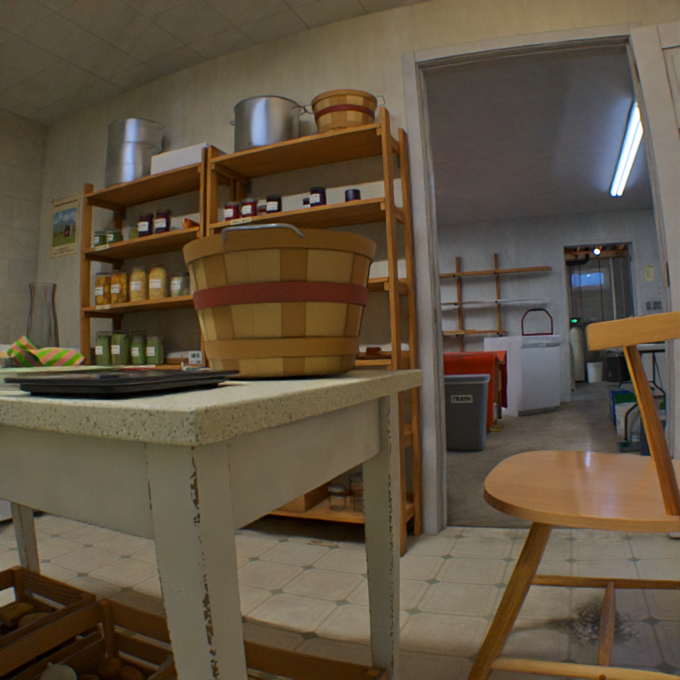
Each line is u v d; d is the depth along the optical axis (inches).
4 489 20.63
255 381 26.98
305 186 95.24
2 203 112.98
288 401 18.74
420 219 86.80
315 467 24.79
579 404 249.68
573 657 43.21
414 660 46.28
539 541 34.19
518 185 215.30
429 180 88.43
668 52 68.97
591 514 30.00
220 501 16.80
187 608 15.81
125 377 17.26
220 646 15.88
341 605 59.77
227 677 15.99
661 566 60.12
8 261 115.06
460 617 54.75
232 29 93.78
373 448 32.14
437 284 87.69
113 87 111.00
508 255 274.80
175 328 105.46
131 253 105.01
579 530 78.94
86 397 17.64
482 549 75.75
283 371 26.93
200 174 94.67
